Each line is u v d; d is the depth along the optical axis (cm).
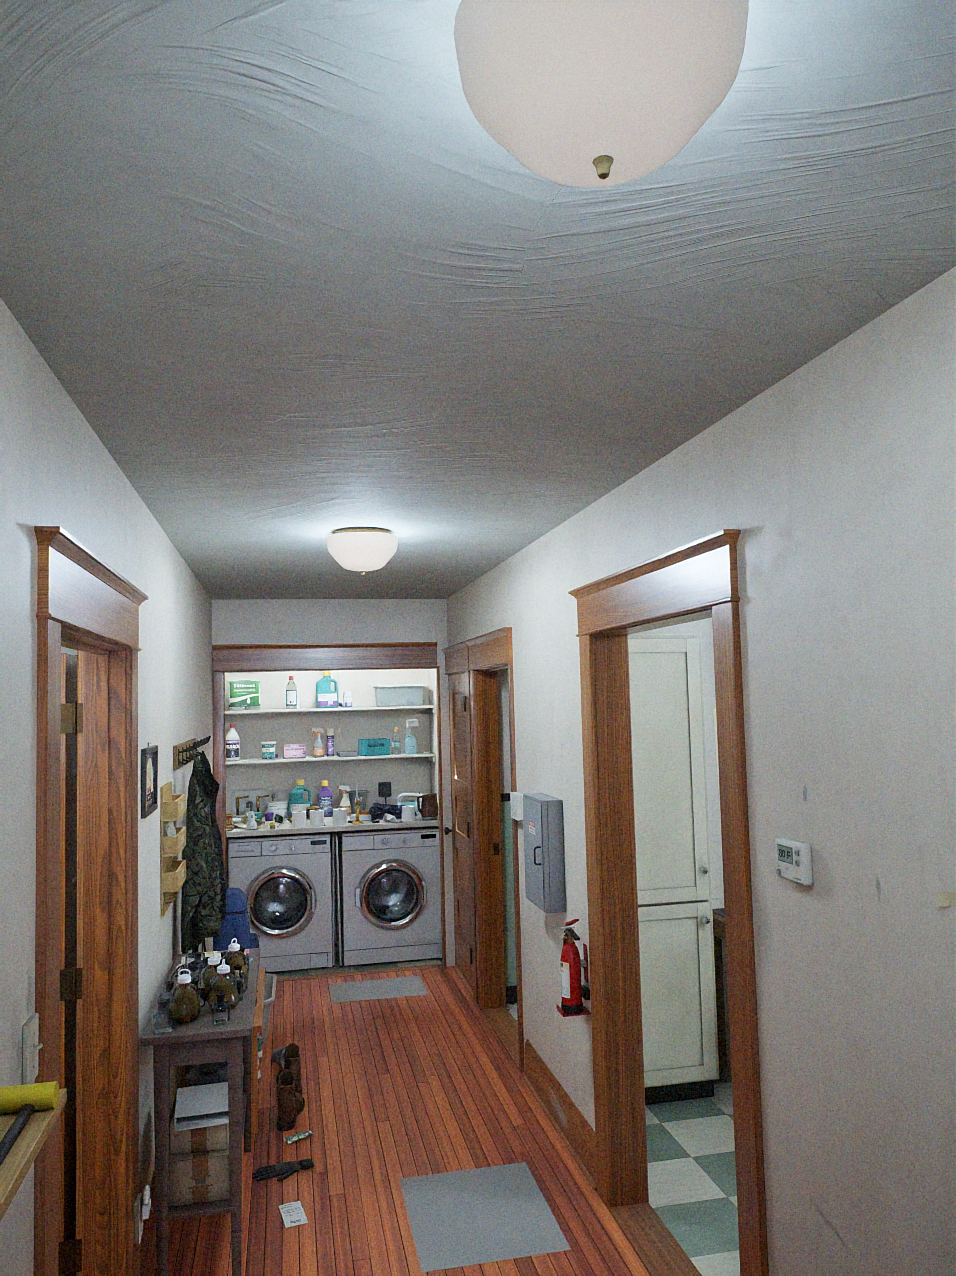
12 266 149.1
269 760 682.3
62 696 277.7
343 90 108.3
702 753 421.8
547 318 174.9
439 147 120.0
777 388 214.6
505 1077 447.0
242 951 356.3
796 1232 210.8
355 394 215.2
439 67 104.8
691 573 256.1
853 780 187.7
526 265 153.3
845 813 190.5
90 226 137.3
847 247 149.9
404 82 107.2
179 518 351.4
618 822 340.7
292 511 344.0
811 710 202.3
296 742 714.5
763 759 222.9
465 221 138.7
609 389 216.4
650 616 284.3
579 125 90.6
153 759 332.7
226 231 139.8
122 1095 272.5
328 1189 348.7
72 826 292.8
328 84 107.2
